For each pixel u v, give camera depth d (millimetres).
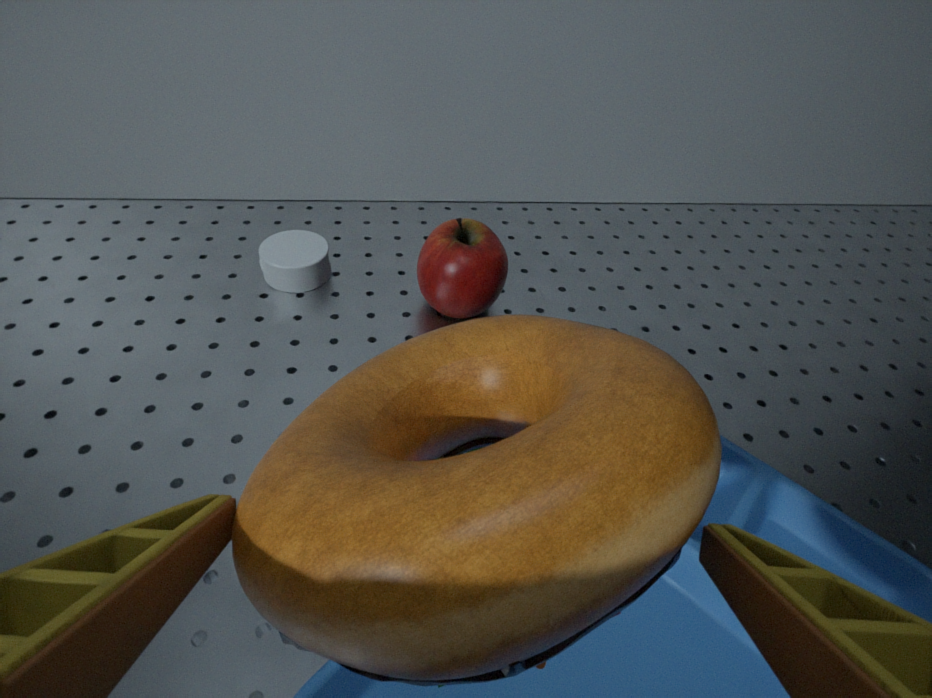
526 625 71
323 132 423
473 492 75
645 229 483
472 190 481
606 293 405
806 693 67
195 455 269
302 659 208
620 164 485
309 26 368
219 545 94
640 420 84
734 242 481
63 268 366
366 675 83
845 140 503
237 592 223
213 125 406
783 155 505
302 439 100
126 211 425
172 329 333
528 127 446
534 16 385
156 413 286
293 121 413
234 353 323
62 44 354
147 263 379
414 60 395
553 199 501
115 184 428
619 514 75
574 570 72
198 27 359
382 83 403
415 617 69
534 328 130
